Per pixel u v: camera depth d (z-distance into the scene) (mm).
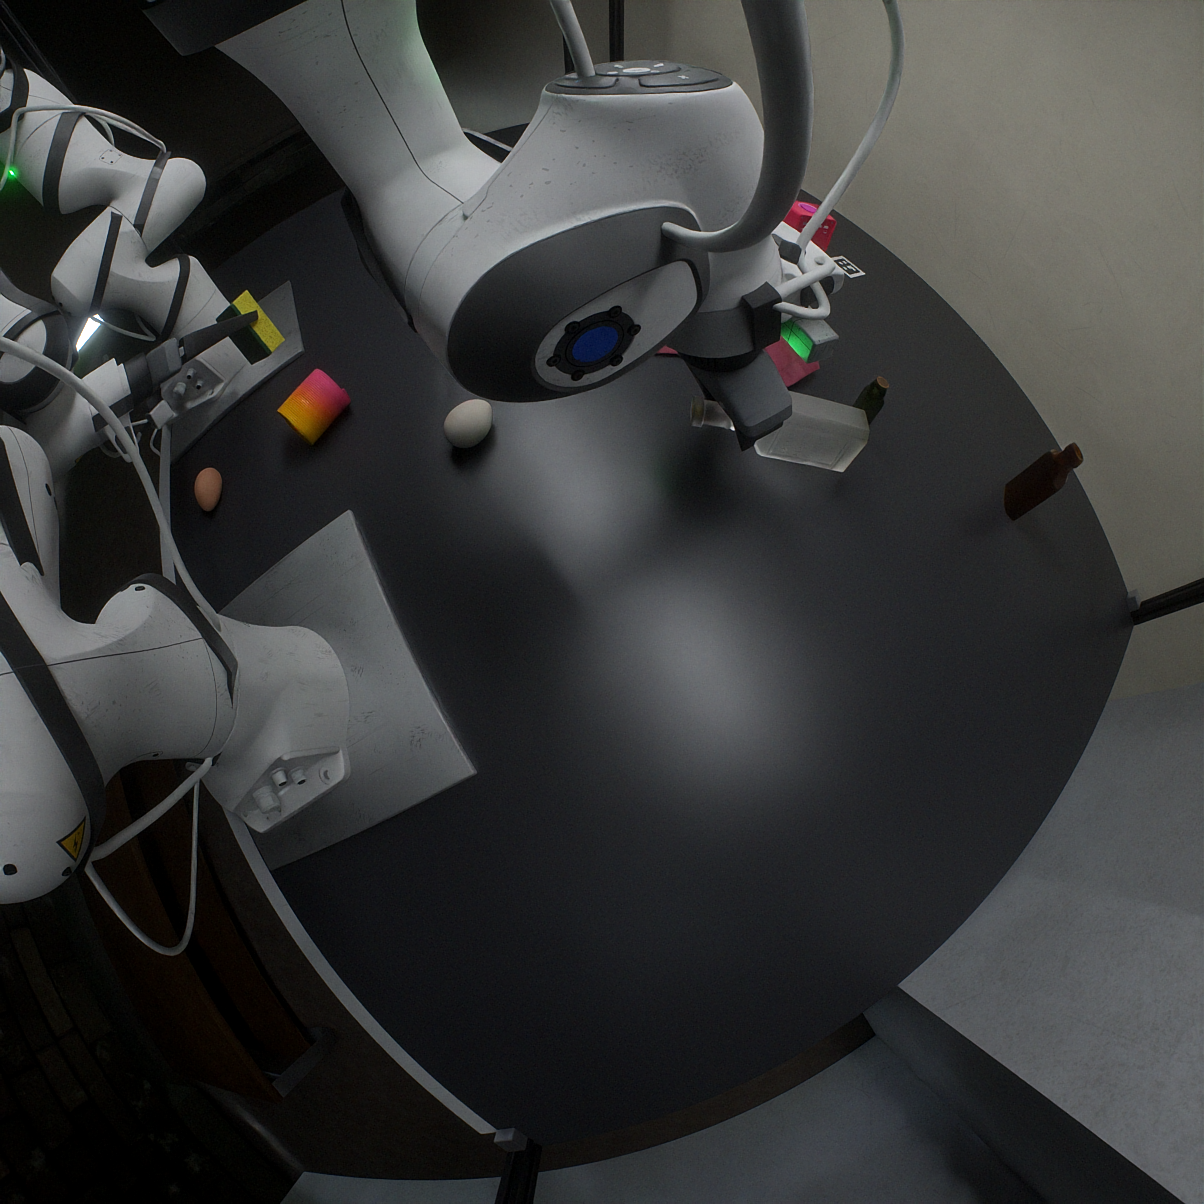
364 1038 827
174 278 293
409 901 346
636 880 351
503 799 372
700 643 400
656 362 474
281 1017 699
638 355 172
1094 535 417
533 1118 260
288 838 350
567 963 330
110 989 667
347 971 319
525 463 445
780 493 432
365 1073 770
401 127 105
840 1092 593
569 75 82
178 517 455
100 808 89
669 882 350
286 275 582
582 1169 613
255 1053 729
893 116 375
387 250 152
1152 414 286
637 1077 282
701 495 433
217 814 1025
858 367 477
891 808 353
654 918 341
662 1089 274
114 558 1273
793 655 395
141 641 155
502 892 350
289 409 403
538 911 345
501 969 328
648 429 452
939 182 436
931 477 437
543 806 370
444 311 135
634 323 153
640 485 436
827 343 248
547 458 446
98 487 1401
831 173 667
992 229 413
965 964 351
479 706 392
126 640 141
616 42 502
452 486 442
